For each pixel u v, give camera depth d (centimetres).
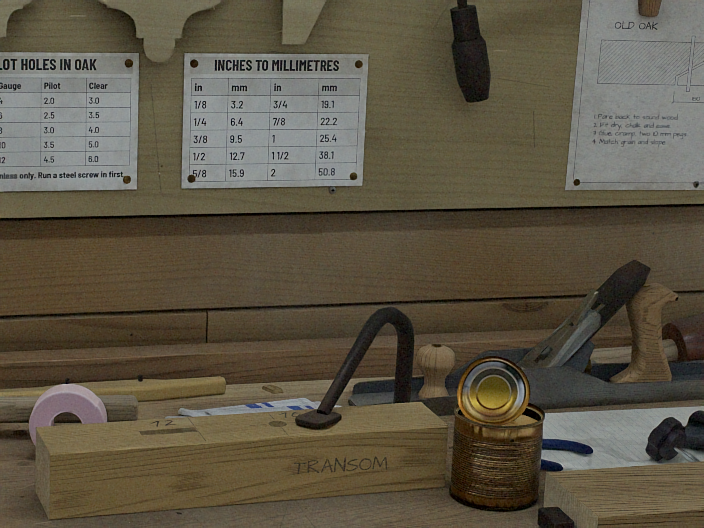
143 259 204.4
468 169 211.2
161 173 200.5
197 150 200.9
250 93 201.1
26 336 202.6
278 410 181.0
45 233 200.4
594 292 191.1
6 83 192.9
